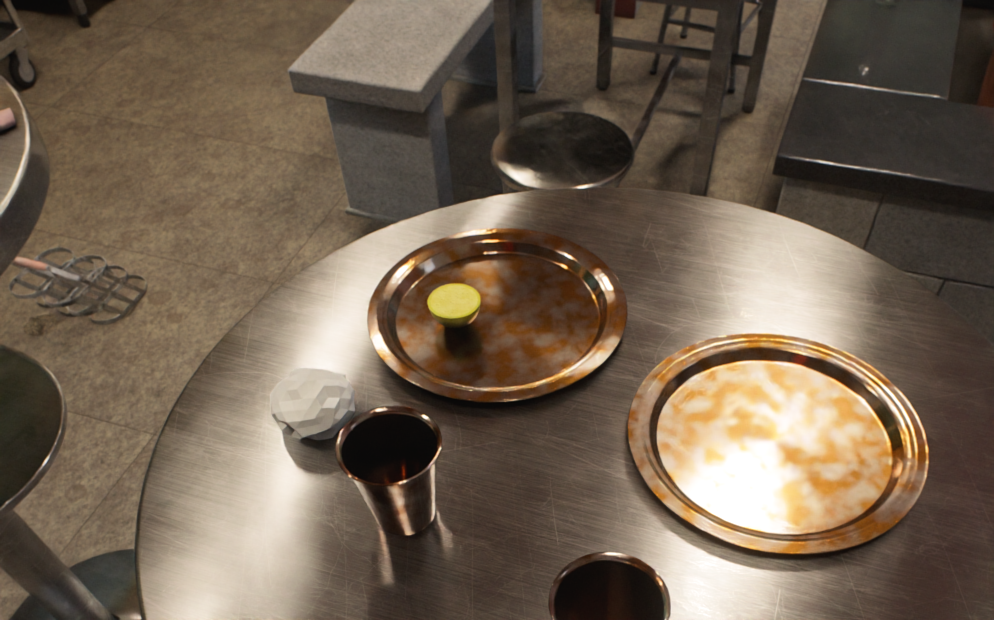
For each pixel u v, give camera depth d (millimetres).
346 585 564
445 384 650
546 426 639
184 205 2492
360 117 2181
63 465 1939
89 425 2007
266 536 587
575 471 614
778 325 696
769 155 2575
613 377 667
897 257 1924
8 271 2337
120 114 2782
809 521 584
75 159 2640
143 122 2752
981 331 2007
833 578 559
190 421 650
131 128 2733
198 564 575
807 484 602
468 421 644
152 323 2205
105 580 1723
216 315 2217
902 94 1916
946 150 1788
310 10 3166
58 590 1434
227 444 636
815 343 667
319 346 693
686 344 686
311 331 704
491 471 616
